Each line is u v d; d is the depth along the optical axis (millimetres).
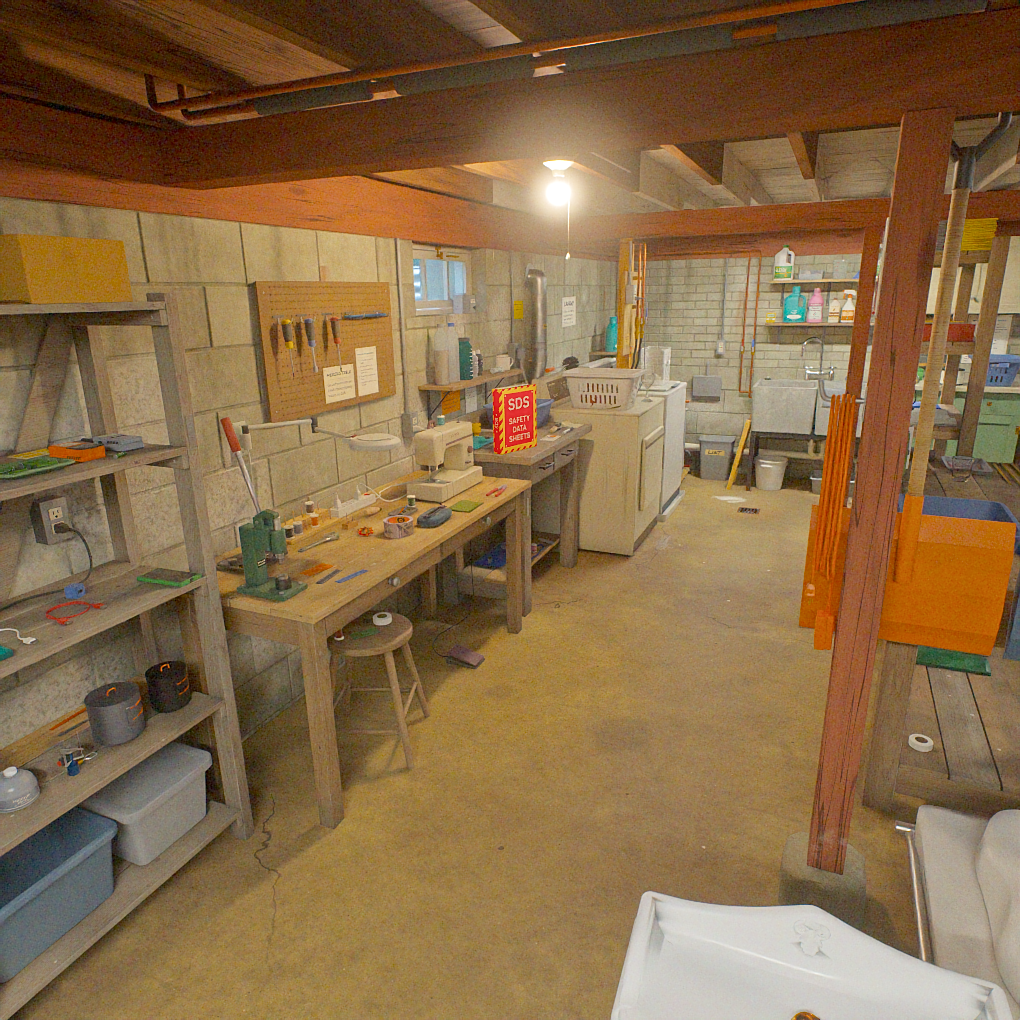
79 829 1909
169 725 1957
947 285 1574
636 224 4619
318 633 2092
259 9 1267
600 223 4708
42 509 1873
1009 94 1316
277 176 2039
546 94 1644
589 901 1987
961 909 1346
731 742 2671
